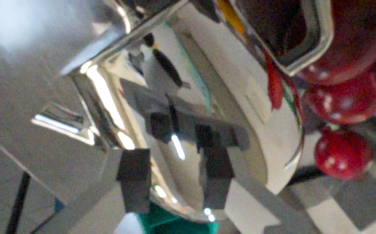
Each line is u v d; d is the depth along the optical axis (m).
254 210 0.067
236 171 0.074
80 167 0.258
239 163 0.077
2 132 0.199
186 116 0.092
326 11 0.136
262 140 0.105
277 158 0.113
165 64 0.085
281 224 0.059
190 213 0.125
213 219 0.129
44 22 0.152
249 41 0.100
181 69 0.087
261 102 0.102
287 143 0.116
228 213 0.080
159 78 0.087
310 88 0.235
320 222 0.807
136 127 0.096
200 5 0.088
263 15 0.195
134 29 0.081
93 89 0.095
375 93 0.202
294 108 0.120
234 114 0.096
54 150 0.230
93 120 0.110
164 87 0.088
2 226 1.664
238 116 0.097
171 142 0.097
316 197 0.536
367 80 0.201
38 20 0.151
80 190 0.287
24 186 1.027
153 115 0.092
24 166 0.233
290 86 0.121
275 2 0.191
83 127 0.137
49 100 0.192
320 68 0.171
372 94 0.202
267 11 0.194
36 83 0.179
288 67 0.150
